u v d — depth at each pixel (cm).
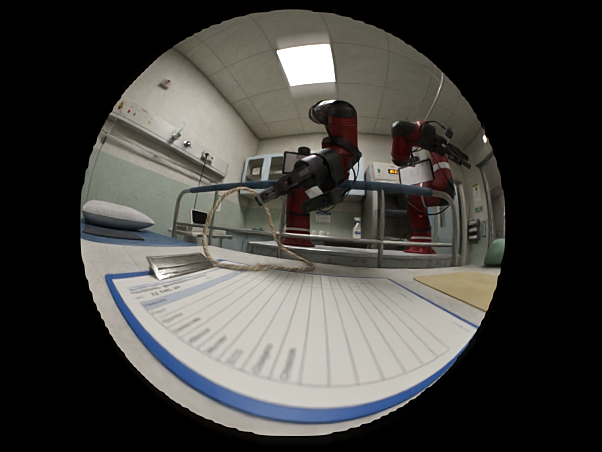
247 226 237.5
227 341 5.7
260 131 227.9
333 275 24.3
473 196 113.9
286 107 169.6
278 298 12.6
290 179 28.2
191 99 97.5
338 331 7.6
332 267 30.6
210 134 141.4
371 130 188.4
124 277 7.1
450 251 172.6
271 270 23.1
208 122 133.0
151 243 28.6
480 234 94.6
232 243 172.5
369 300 12.4
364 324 8.2
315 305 11.6
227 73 102.2
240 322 7.8
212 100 126.2
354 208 194.9
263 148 248.1
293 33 51.5
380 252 36.5
